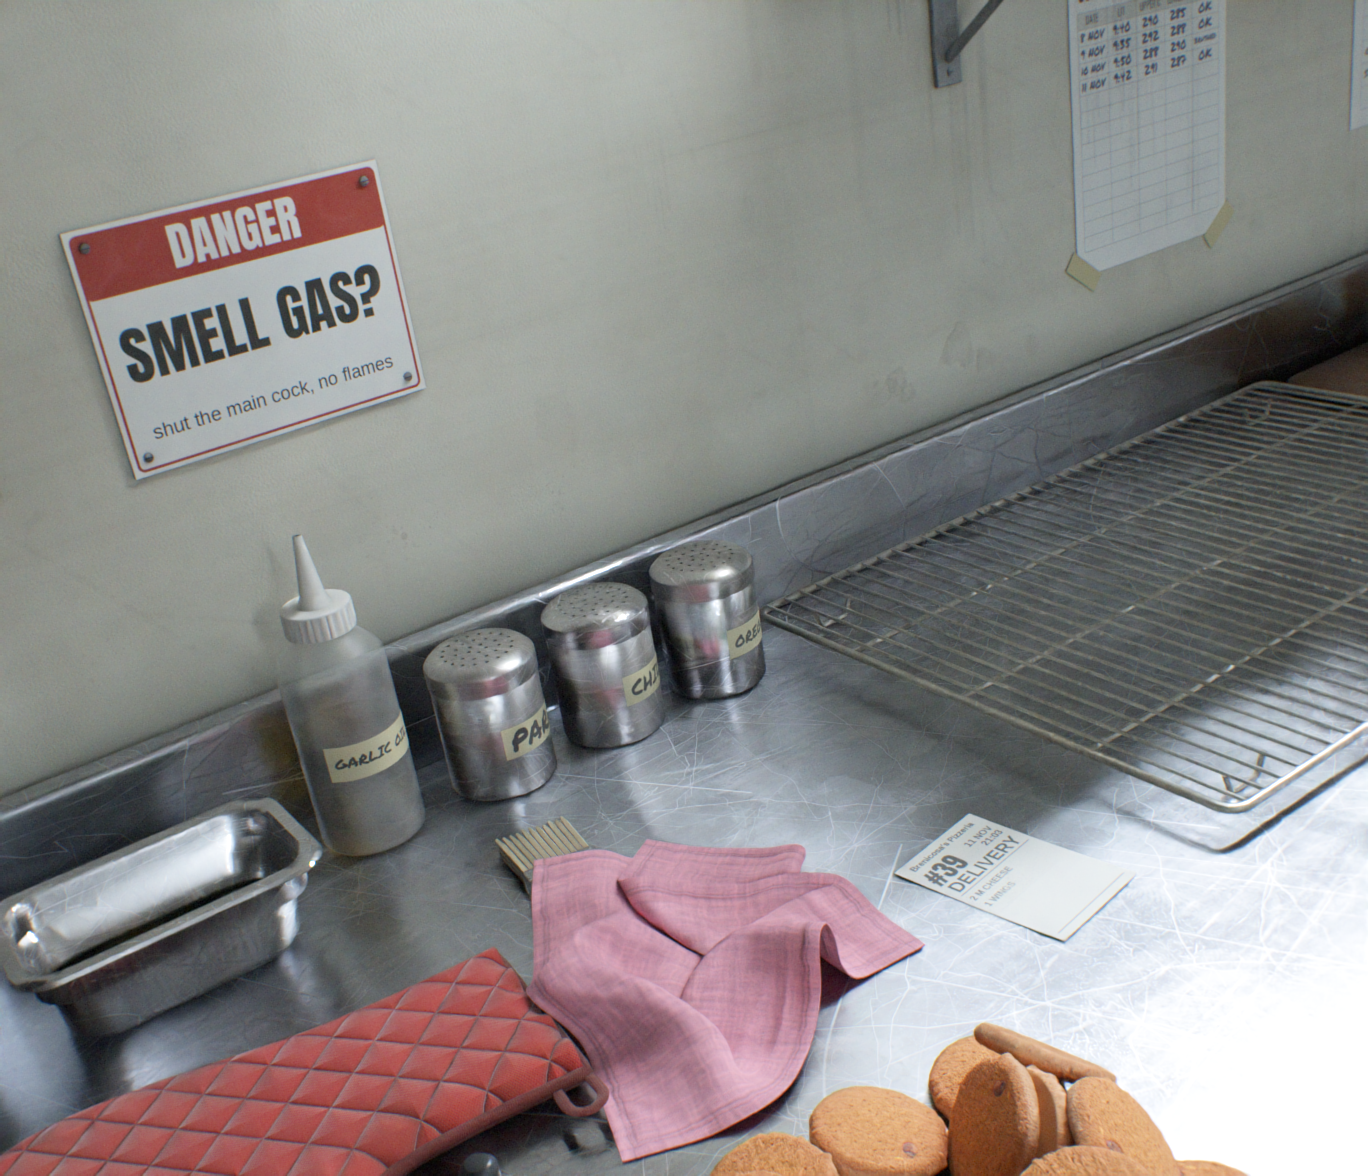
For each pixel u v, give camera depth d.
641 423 1.145
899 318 1.260
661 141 1.089
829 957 0.788
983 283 1.302
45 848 0.935
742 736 1.045
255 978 0.879
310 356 0.986
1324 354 1.531
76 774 0.943
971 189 1.265
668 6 1.063
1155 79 1.349
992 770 0.959
